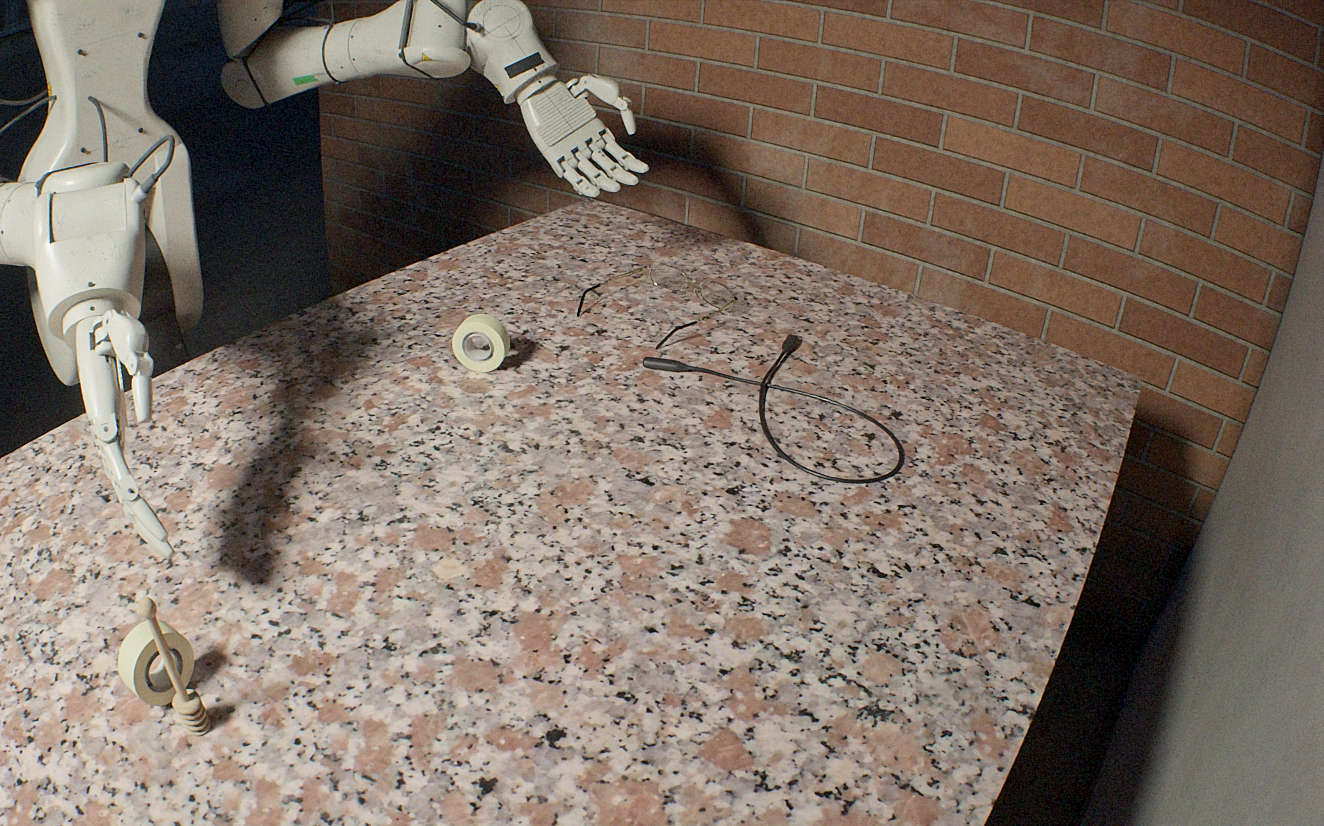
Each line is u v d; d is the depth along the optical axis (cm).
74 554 57.2
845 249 158.2
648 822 44.7
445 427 77.9
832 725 51.6
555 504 69.5
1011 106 128.4
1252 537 88.5
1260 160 105.0
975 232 141.6
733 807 45.9
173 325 87.2
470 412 80.4
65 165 68.4
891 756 49.3
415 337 92.6
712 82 159.7
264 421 76.4
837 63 143.6
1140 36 109.7
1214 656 84.0
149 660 45.2
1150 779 86.3
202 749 44.5
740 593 61.9
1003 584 63.6
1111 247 127.5
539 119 95.9
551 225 125.0
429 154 213.9
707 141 166.0
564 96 96.3
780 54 149.1
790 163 157.5
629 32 165.4
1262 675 60.8
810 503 71.7
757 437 79.9
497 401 82.3
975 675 55.3
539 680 53.5
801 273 115.0
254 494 67.0
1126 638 151.1
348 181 239.0
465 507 68.3
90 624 51.3
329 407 79.4
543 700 52.1
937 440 81.3
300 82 98.7
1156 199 119.3
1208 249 116.7
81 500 63.1
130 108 72.4
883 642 58.1
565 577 62.2
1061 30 117.5
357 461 72.3
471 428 78.1
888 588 63.0
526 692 52.6
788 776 48.0
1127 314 130.0
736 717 51.9
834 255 160.0
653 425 80.5
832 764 48.8
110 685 47.1
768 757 49.2
